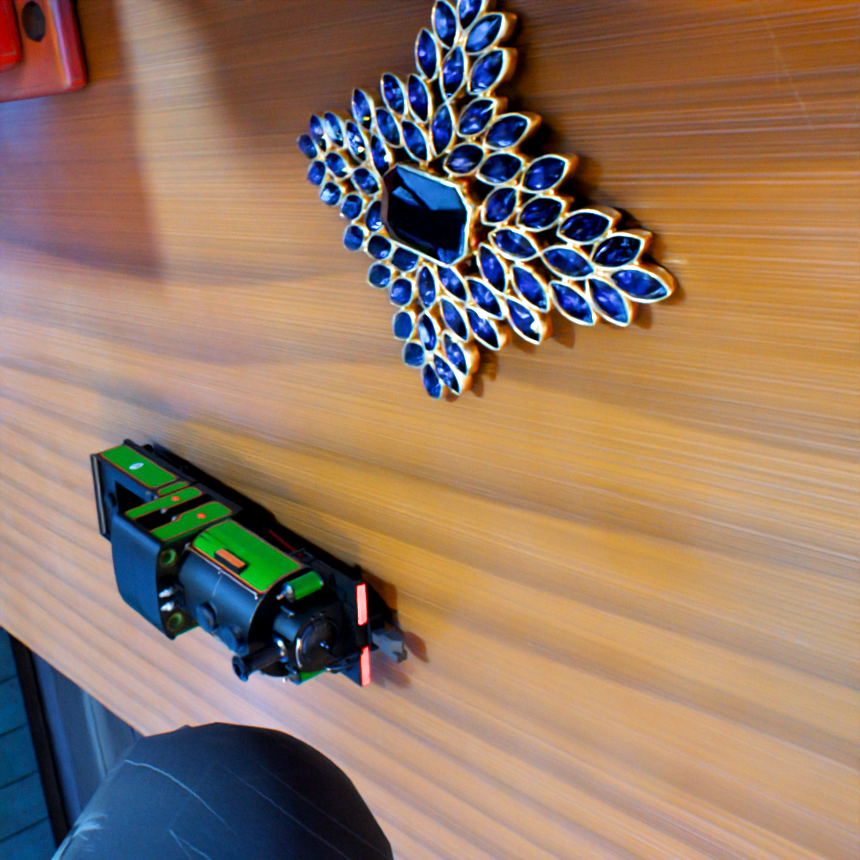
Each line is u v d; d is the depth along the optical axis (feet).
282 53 0.748
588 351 0.601
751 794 0.584
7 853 9.811
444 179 0.613
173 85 0.864
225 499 0.906
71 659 1.335
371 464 0.777
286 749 0.300
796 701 0.549
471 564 0.718
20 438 1.298
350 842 0.284
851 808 0.539
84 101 0.983
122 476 0.980
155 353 0.989
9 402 1.299
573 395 0.617
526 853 0.743
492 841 0.769
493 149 0.591
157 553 0.854
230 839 0.276
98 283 1.045
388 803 0.861
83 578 1.245
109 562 1.178
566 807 0.701
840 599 0.518
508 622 0.703
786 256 0.499
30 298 1.179
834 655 0.527
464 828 0.791
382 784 0.861
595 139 0.565
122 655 1.209
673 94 0.525
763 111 0.492
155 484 0.944
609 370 0.593
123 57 0.913
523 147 0.604
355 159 0.694
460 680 0.755
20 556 1.393
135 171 0.941
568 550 0.647
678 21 0.514
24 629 1.446
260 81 0.775
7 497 1.380
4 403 1.312
